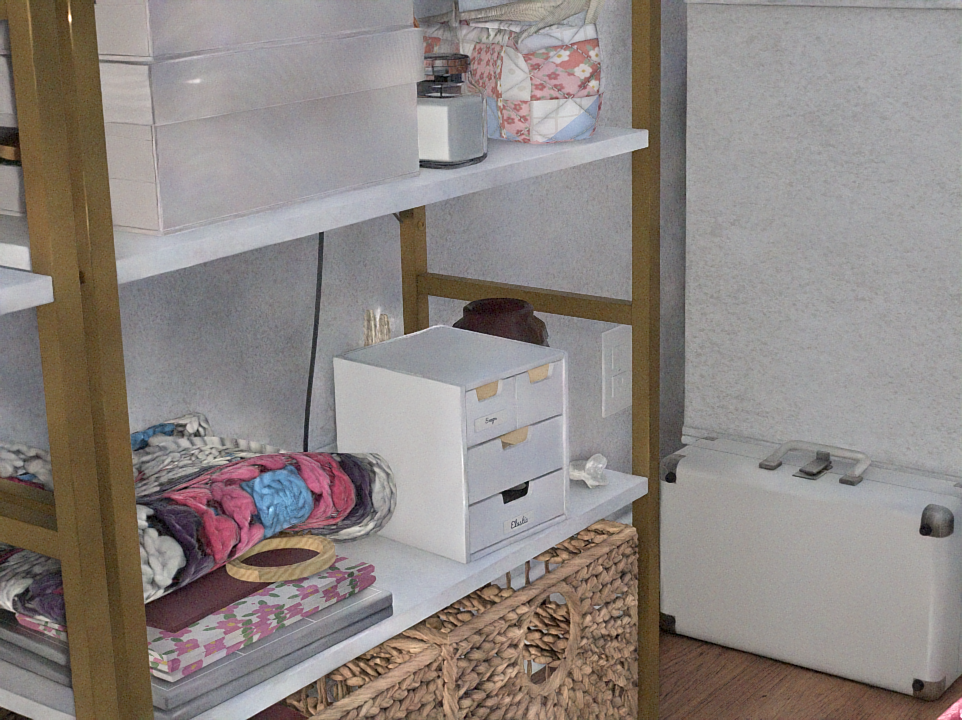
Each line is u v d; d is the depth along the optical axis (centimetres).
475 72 152.3
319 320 176.5
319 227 121.8
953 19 199.9
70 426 105.5
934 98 203.4
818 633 213.5
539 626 176.3
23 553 132.2
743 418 229.3
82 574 108.0
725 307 227.0
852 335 216.9
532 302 169.2
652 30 154.5
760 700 208.7
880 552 205.7
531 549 150.4
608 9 212.5
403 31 129.9
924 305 210.2
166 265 110.3
